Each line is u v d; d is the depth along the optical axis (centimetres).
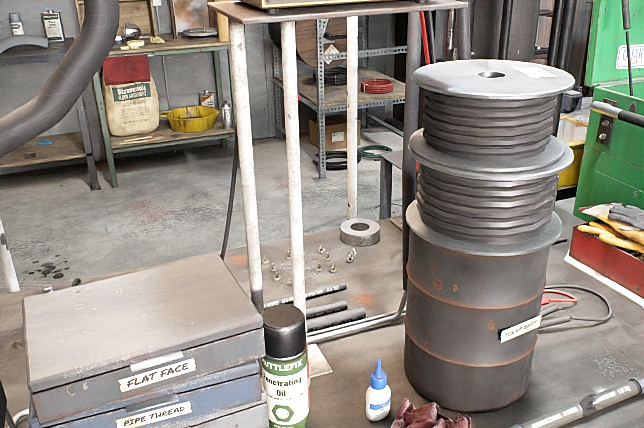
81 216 377.1
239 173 437.0
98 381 69.9
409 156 103.9
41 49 383.0
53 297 81.6
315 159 419.1
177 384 74.9
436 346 91.8
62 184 425.4
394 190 403.2
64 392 68.5
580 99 236.9
